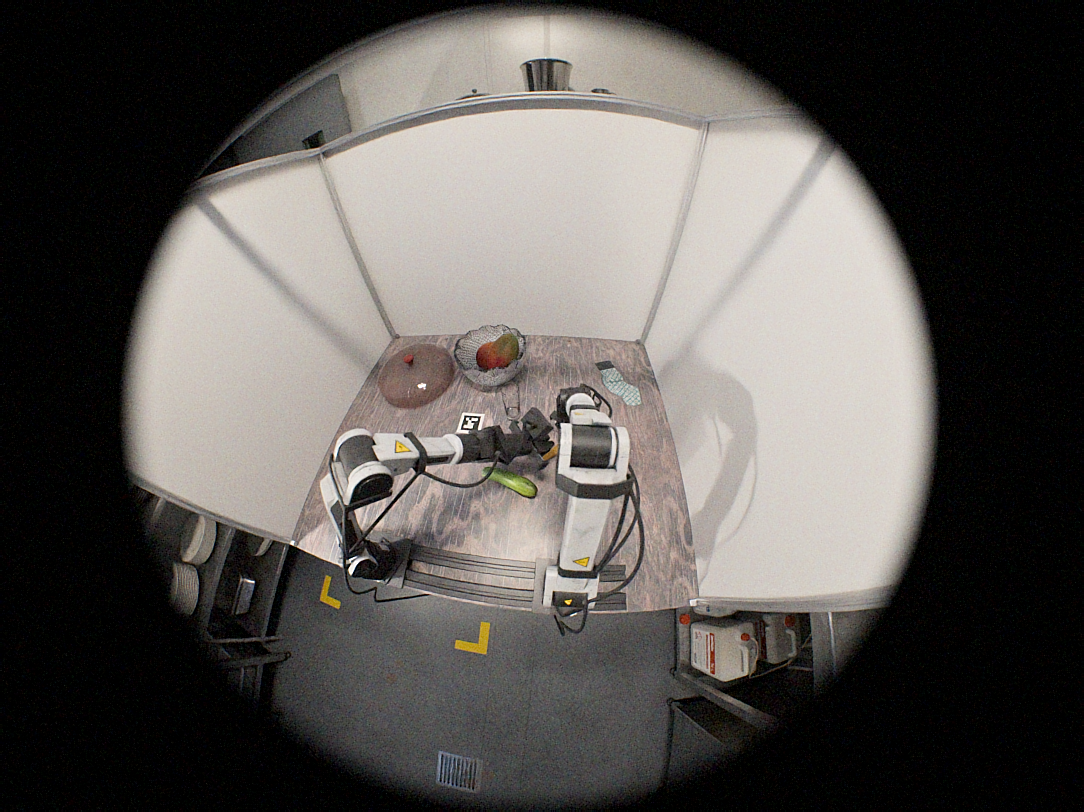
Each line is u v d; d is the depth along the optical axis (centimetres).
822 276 21.1
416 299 95.9
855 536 15.3
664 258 72.7
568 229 69.9
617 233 68.7
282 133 52.0
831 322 21.1
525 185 59.3
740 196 34.2
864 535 14.1
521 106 40.1
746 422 41.8
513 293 92.1
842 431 20.1
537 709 70.1
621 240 70.4
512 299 94.4
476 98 37.2
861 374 17.0
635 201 59.1
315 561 107.8
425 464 36.8
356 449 29.2
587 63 49.7
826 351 22.7
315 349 66.9
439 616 97.3
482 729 63.2
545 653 87.1
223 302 33.0
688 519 59.1
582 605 35.2
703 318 57.5
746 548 36.1
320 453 71.7
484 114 42.0
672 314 75.8
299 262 53.1
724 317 48.4
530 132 46.2
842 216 14.5
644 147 45.4
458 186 59.7
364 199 60.2
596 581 35.1
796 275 26.2
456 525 61.3
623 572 50.1
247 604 66.7
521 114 42.0
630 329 100.1
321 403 71.9
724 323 48.6
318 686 64.3
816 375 24.8
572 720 65.8
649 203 58.7
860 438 17.1
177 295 21.2
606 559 32.0
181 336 24.2
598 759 51.3
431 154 50.8
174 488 23.0
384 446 31.5
